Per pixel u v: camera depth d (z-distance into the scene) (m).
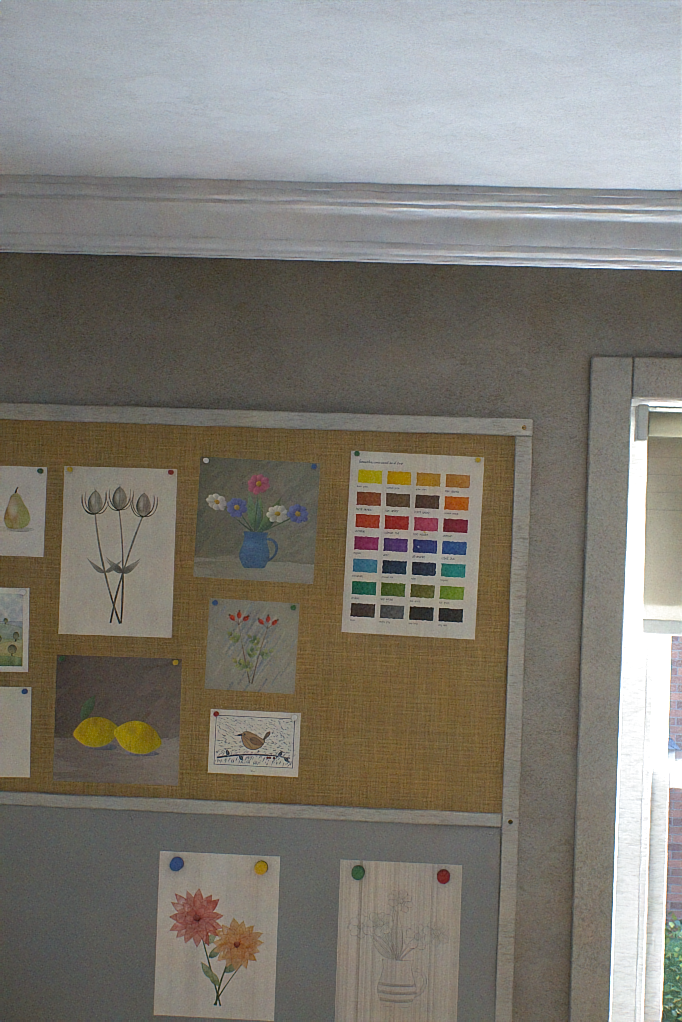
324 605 3.212
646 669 3.320
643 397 3.182
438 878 3.168
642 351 3.202
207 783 3.218
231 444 3.228
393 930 3.191
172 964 3.213
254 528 3.222
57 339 3.265
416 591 3.201
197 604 3.226
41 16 1.993
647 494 3.277
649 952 3.328
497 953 3.176
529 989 3.191
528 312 3.215
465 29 1.983
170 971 3.213
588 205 2.824
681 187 2.780
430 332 3.225
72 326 3.264
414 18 1.949
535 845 3.196
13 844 3.235
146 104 2.376
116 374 3.257
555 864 3.193
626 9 1.890
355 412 3.230
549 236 2.878
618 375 3.184
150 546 3.231
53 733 3.237
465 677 3.195
